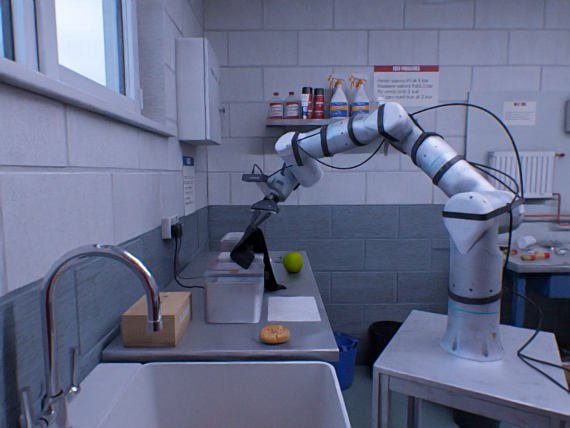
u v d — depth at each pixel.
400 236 2.594
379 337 2.393
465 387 0.853
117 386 0.873
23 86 0.701
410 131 1.219
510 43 2.465
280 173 1.512
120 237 1.156
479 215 0.927
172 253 1.716
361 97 2.292
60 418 0.691
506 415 0.814
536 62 2.478
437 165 1.116
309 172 1.455
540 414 0.780
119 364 0.974
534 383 0.868
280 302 1.377
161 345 1.024
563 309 2.647
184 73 1.775
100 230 1.027
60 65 1.005
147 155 1.396
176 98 1.793
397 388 0.931
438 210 2.575
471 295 0.978
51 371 0.685
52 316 0.680
